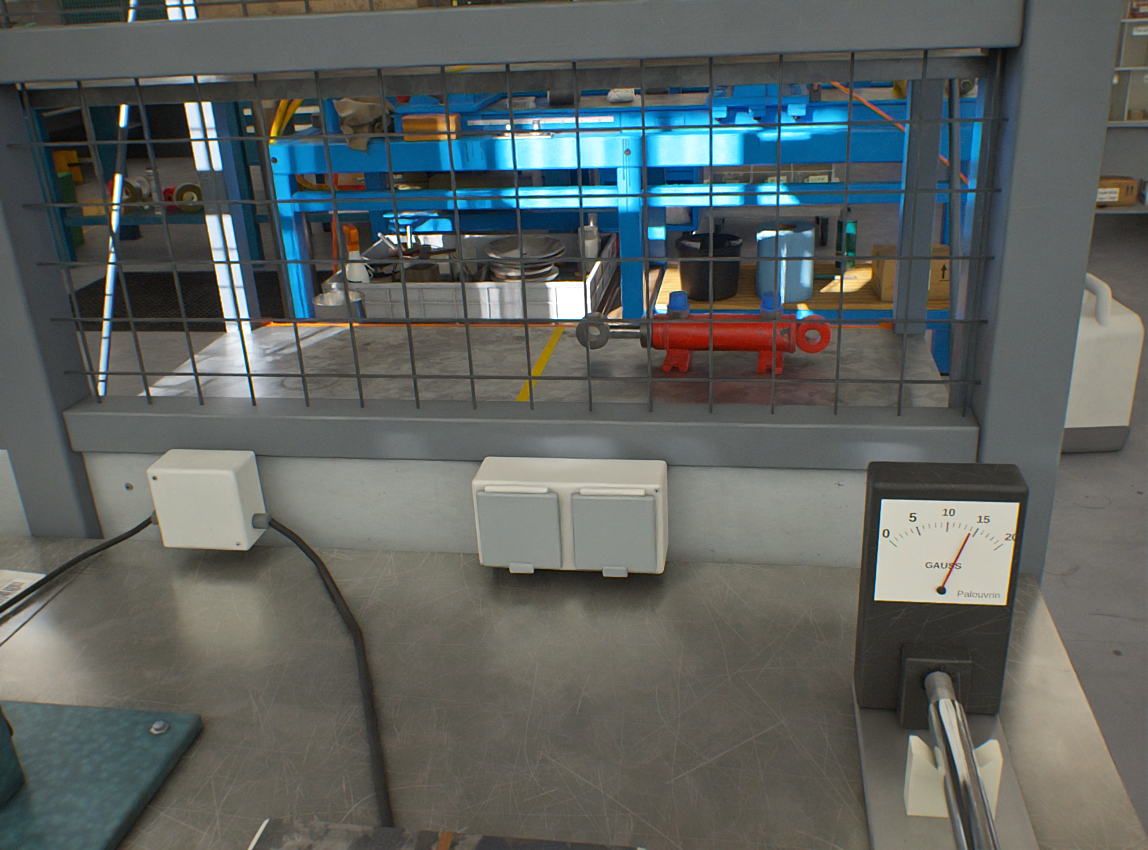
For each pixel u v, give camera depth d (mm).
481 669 774
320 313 2909
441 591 874
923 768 595
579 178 820
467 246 3660
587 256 3370
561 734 704
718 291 3221
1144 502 2759
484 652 793
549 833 624
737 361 1220
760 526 908
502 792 657
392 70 893
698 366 1211
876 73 796
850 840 608
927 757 596
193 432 940
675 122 2825
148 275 5377
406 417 904
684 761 675
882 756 655
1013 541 632
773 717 710
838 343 841
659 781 659
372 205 2942
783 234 3107
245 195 5299
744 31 741
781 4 730
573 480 842
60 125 8617
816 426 850
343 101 2875
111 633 838
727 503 904
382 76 852
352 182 6129
